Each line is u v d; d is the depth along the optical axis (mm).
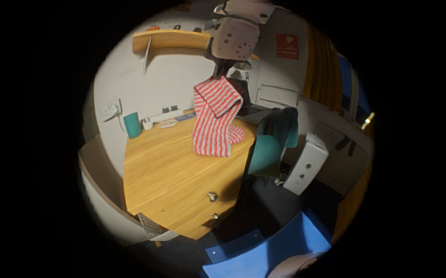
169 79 489
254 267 90
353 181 412
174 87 543
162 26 187
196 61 545
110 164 338
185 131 371
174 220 224
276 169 350
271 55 849
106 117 242
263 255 121
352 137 462
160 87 473
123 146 411
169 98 555
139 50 215
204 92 249
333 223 337
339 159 623
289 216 649
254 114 561
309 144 593
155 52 310
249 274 70
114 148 355
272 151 316
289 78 863
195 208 282
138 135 330
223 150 243
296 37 455
